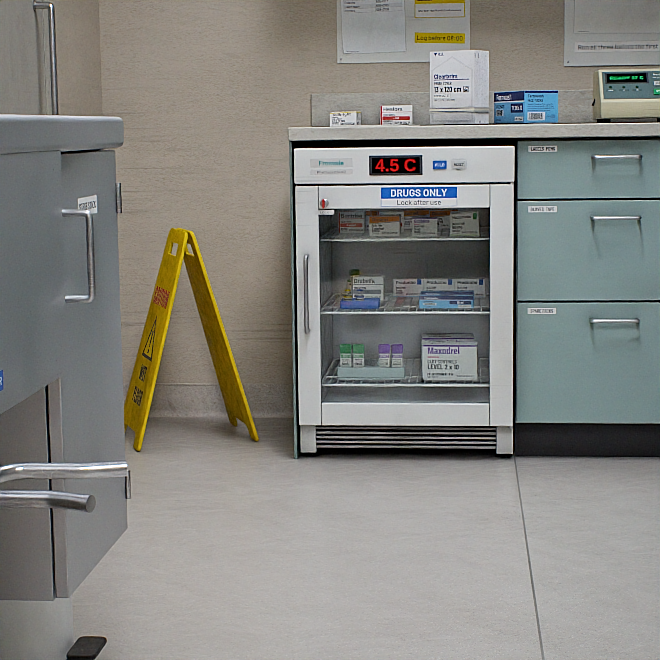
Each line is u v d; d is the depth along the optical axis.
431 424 3.982
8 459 1.891
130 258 4.634
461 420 3.973
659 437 4.019
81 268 1.973
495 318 3.927
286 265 4.592
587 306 3.928
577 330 3.939
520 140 3.904
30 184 1.705
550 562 3.074
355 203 3.918
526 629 2.669
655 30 4.389
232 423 4.523
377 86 4.492
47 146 1.763
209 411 4.675
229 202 4.581
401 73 4.480
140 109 4.567
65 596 1.911
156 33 4.530
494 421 3.965
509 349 3.935
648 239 3.890
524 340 3.956
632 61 4.409
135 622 2.734
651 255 3.895
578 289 3.924
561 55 4.430
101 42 4.549
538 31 4.426
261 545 3.226
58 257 1.829
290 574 3.015
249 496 3.656
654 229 3.885
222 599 2.861
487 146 3.867
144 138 4.578
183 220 4.602
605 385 3.953
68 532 1.908
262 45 4.506
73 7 4.242
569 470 3.885
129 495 2.228
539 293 3.935
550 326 3.944
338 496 3.644
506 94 4.032
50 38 3.821
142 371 4.309
